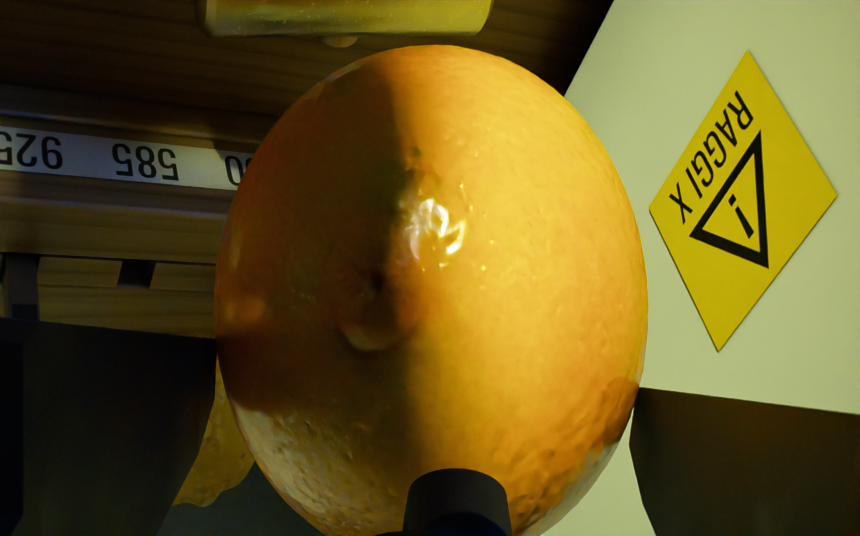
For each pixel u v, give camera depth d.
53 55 0.294
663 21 0.305
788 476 0.137
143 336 0.151
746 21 0.276
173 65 0.309
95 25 0.292
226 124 0.321
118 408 0.145
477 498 0.096
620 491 0.314
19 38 0.288
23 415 0.116
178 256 0.303
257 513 0.452
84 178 0.285
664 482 0.176
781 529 0.139
